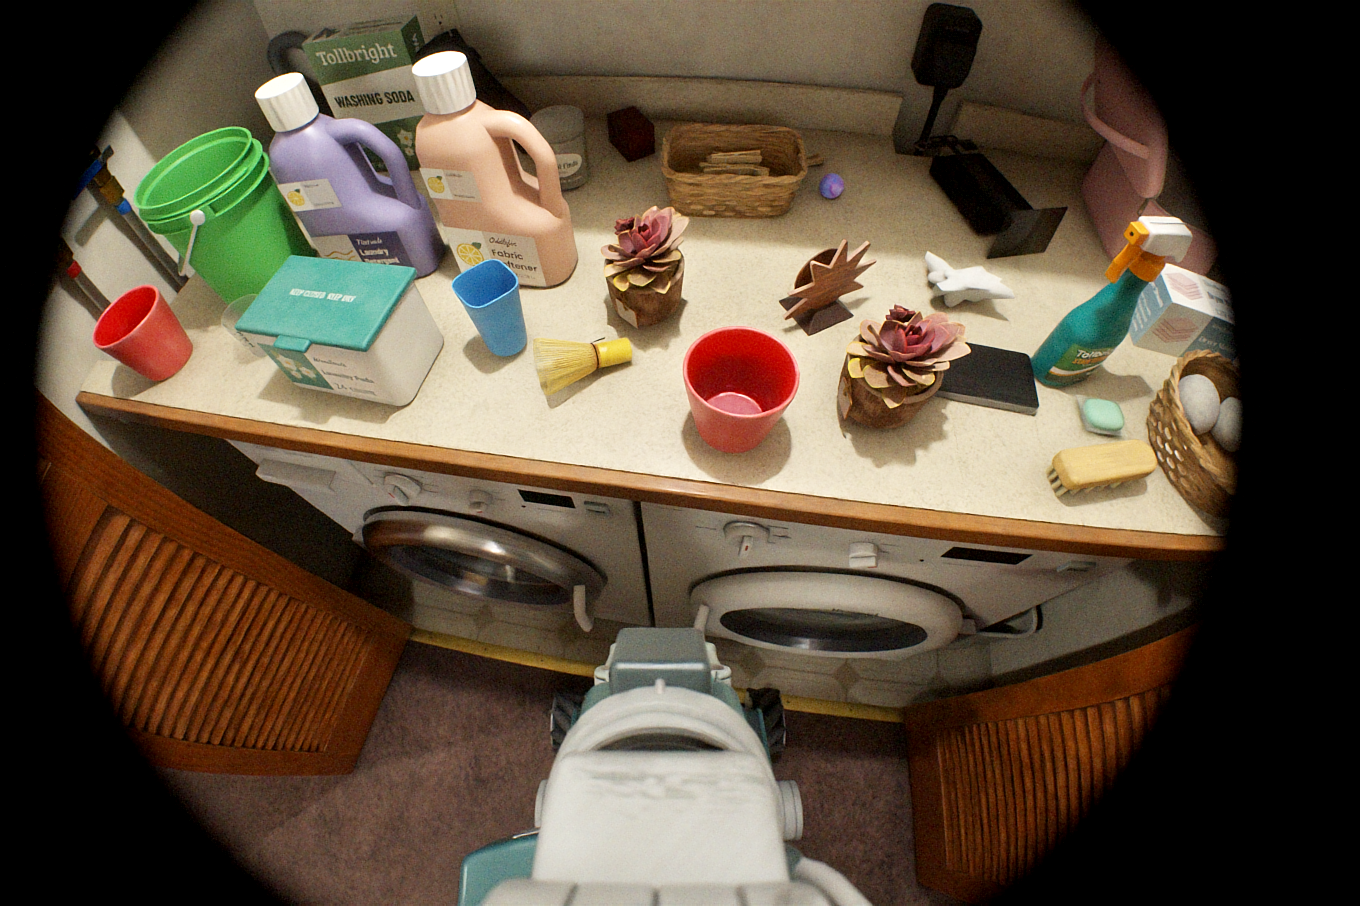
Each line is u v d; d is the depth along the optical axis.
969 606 0.768
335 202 0.604
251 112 0.904
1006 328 0.618
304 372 0.583
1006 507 0.496
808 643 1.009
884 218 0.738
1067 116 0.791
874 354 0.479
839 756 1.122
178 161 0.619
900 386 0.487
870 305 0.648
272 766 0.868
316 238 0.649
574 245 0.689
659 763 0.126
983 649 1.217
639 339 0.637
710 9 0.784
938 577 0.679
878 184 0.782
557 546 0.868
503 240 0.631
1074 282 0.657
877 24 0.754
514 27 0.852
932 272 0.651
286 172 0.569
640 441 0.560
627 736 0.141
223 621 0.750
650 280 0.555
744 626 0.985
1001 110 0.777
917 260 0.688
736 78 0.872
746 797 0.116
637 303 0.597
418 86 0.506
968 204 0.708
